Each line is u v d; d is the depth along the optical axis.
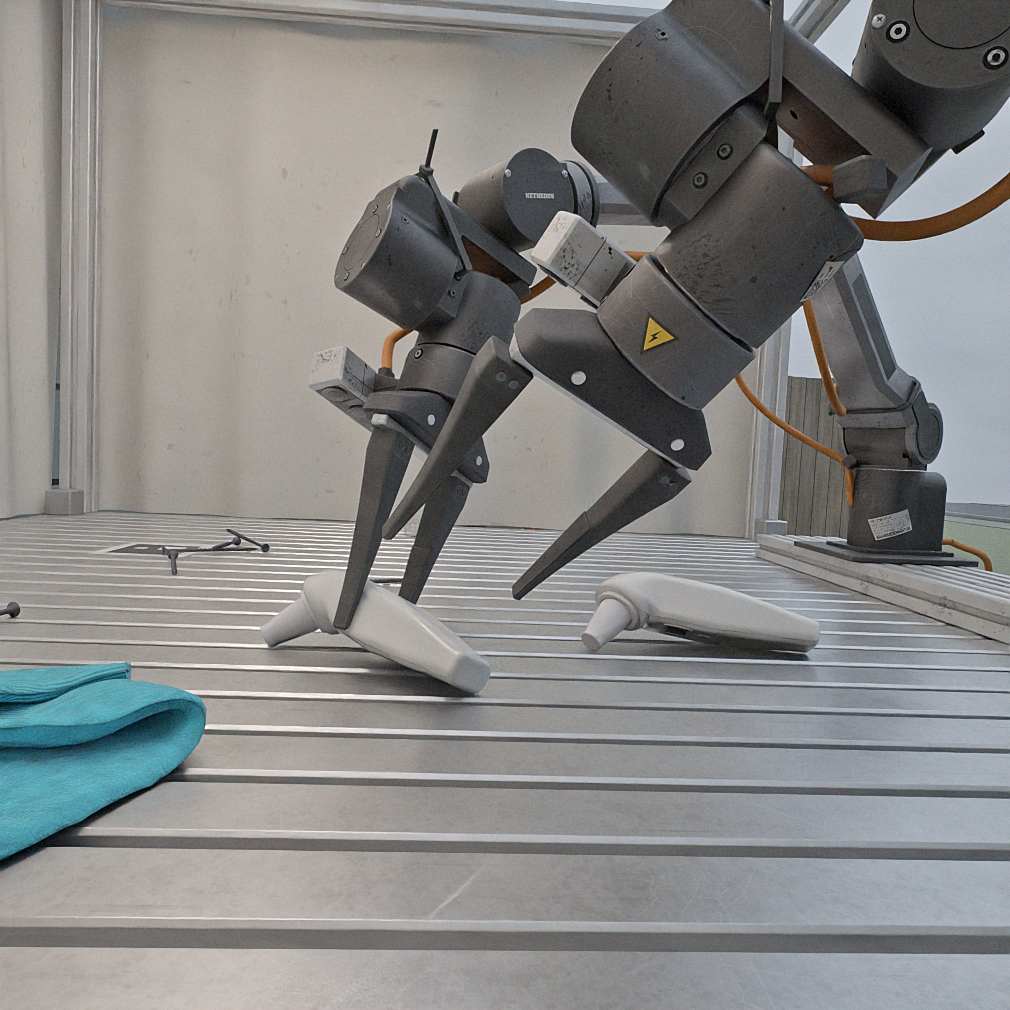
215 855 0.207
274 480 1.177
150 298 1.154
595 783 0.269
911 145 0.241
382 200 0.412
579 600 0.610
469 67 1.154
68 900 0.184
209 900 0.187
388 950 0.171
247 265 1.149
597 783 0.269
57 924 0.177
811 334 0.597
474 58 1.155
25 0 1.008
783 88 0.258
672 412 0.299
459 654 0.343
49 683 0.298
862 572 0.706
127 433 1.181
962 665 0.456
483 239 0.437
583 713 0.338
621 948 0.185
